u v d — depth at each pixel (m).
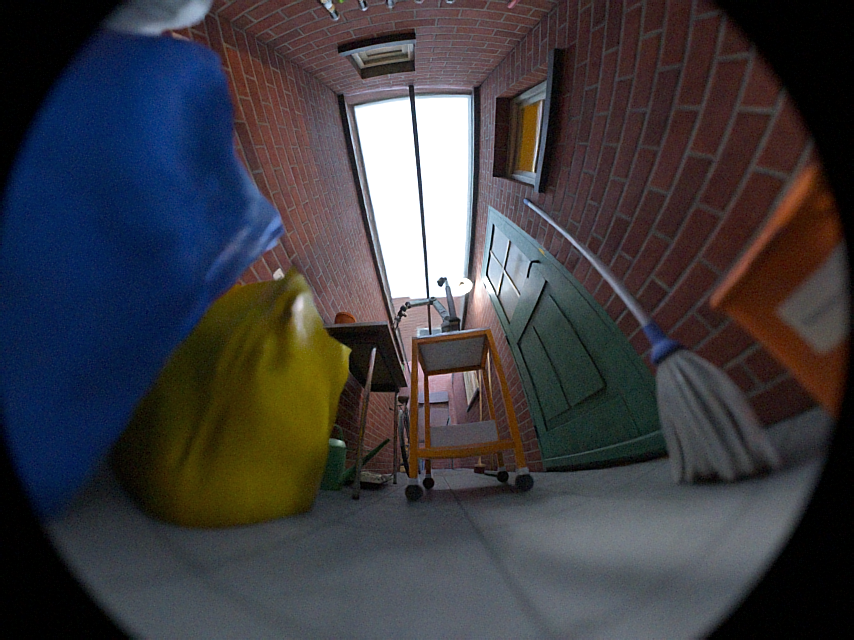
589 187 0.465
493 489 0.612
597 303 0.540
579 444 0.569
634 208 0.318
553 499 0.297
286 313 0.337
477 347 1.146
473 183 1.768
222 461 0.146
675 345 0.170
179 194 0.106
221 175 0.157
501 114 0.952
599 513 0.150
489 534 0.199
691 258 0.191
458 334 1.036
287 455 0.263
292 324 0.347
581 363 0.638
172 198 0.097
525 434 1.084
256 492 0.174
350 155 1.404
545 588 0.059
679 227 0.205
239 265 0.227
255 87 0.333
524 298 1.167
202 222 0.146
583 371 0.621
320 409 0.412
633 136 0.232
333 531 0.202
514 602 0.054
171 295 0.116
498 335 1.718
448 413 5.221
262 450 0.213
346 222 1.467
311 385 0.391
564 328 0.764
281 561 0.090
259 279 0.595
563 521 0.173
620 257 0.411
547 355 0.919
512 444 0.588
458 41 0.467
